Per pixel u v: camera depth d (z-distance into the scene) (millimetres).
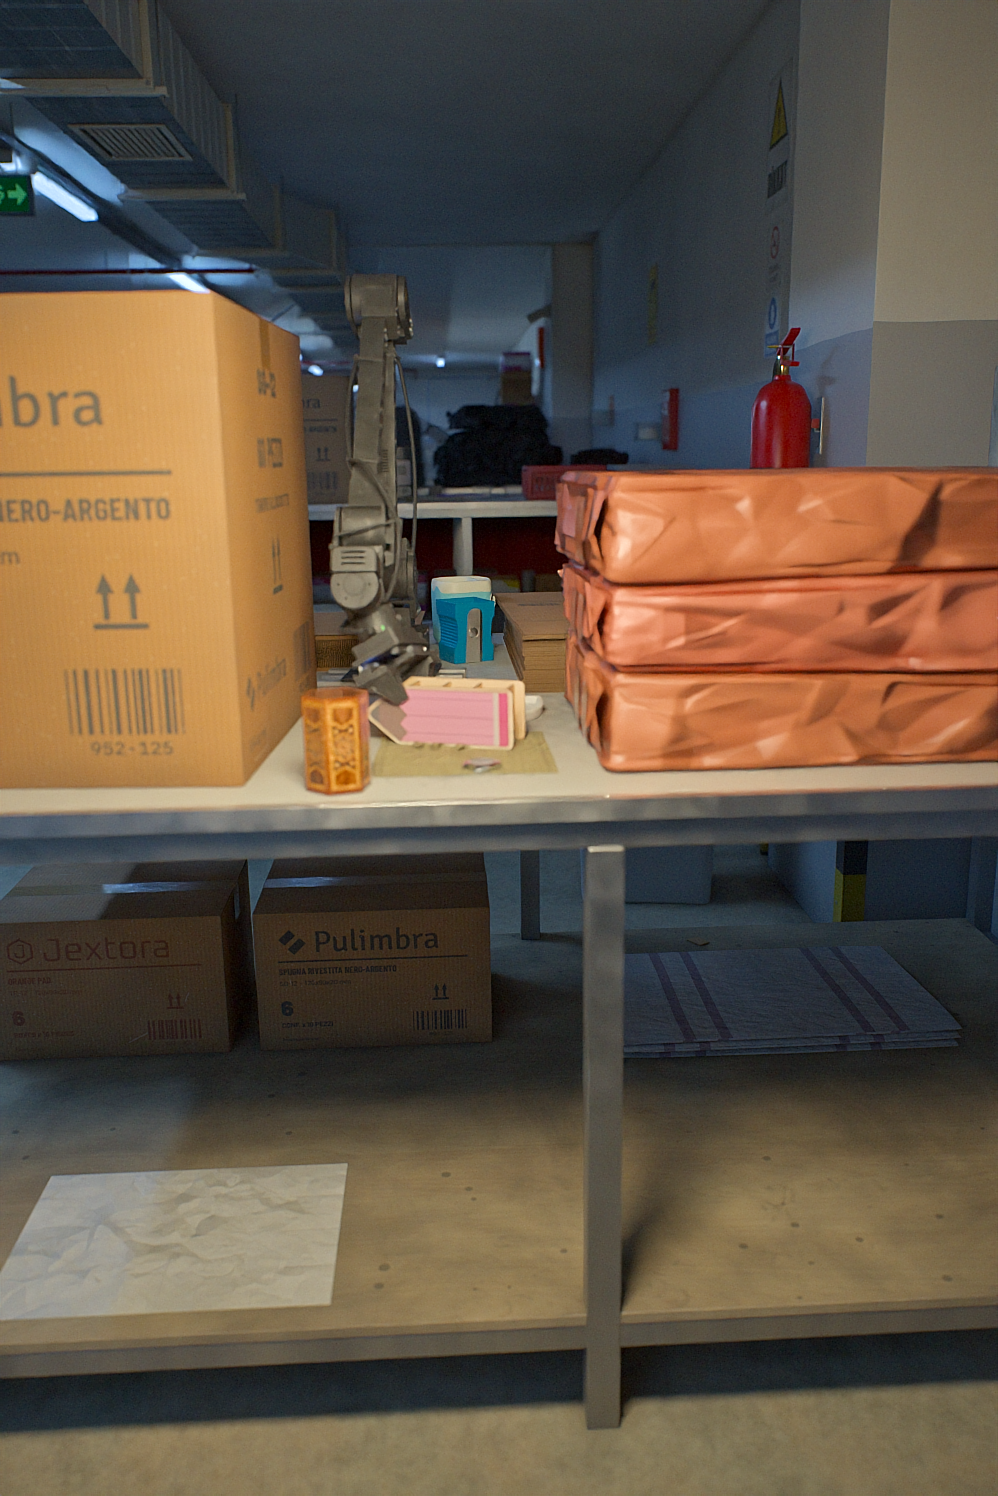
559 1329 1439
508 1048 2077
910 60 2400
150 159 4711
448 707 1487
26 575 1289
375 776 1370
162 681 1313
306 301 9252
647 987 2223
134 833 1257
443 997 2075
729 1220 1606
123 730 1326
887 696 1365
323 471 5012
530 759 1435
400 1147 1786
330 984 2060
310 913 2029
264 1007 2062
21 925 2006
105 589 1291
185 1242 1577
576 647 1648
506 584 7171
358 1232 1593
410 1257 1542
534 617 1989
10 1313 1451
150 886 2162
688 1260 1529
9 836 1250
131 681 1314
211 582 1288
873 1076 1968
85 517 1274
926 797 1294
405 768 1402
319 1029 2077
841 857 2785
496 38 4590
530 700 1734
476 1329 1432
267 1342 1422
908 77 2407
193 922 2021
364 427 1600
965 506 1316
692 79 5136
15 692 1318
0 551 1284
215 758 1332
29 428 1254
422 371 22639
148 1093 1948
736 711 1358
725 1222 1602
